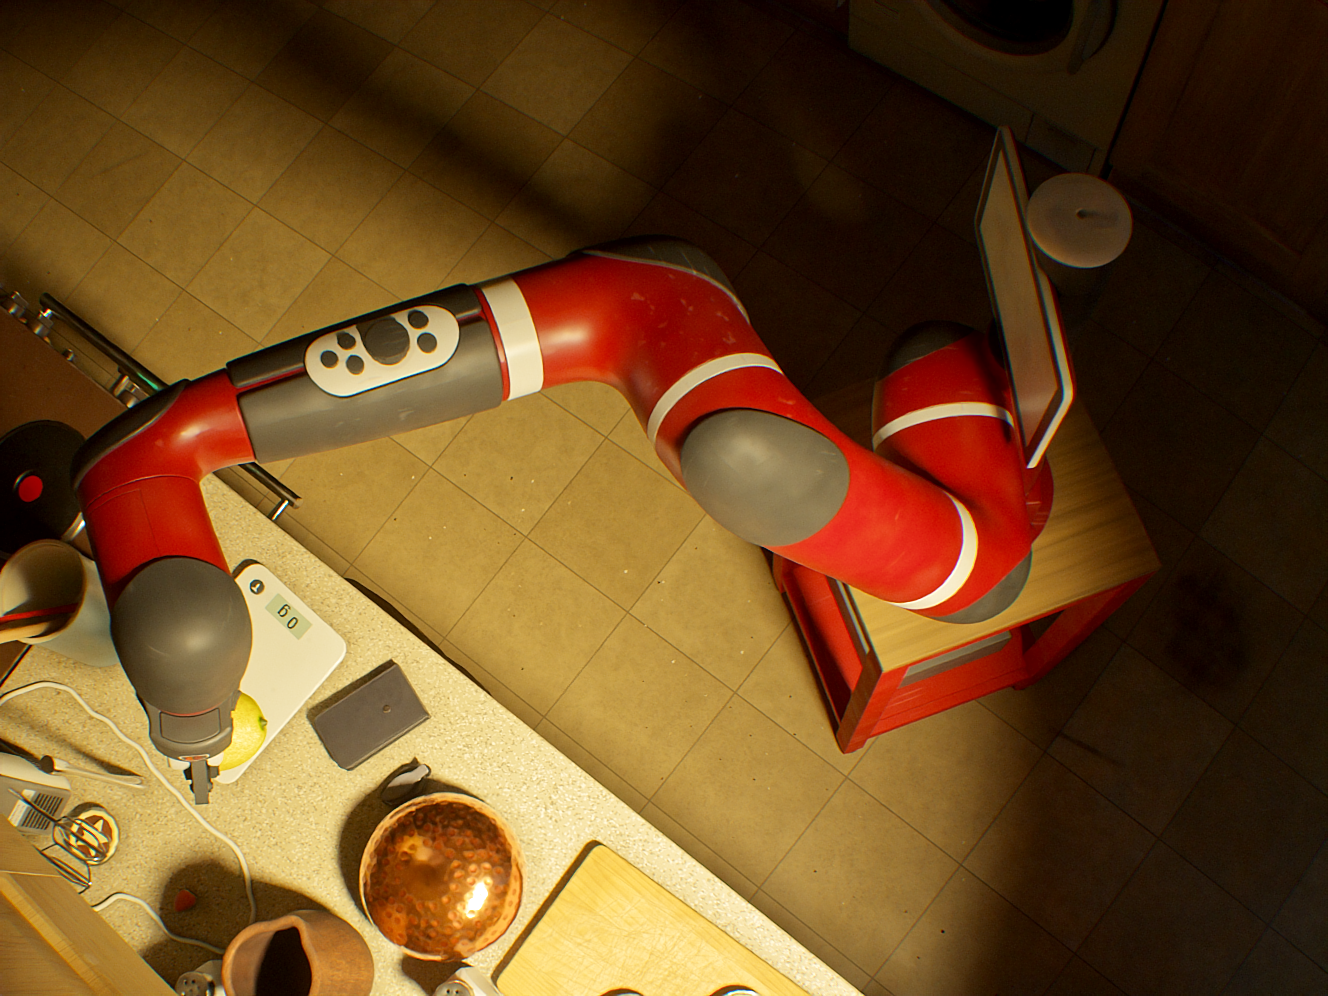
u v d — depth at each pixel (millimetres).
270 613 1420
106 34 2879
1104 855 1991
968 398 1071
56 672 1494
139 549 795
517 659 2307
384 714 1363
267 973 1299
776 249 2346
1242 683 1984
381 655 1397
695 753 2194
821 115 2380
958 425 1067
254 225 2644
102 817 1420
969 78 2194
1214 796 1962
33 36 2942
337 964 1201
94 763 1457
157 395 827
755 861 2132
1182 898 1944
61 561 1411
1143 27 1751
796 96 2402
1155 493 2083
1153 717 2013
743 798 2159
